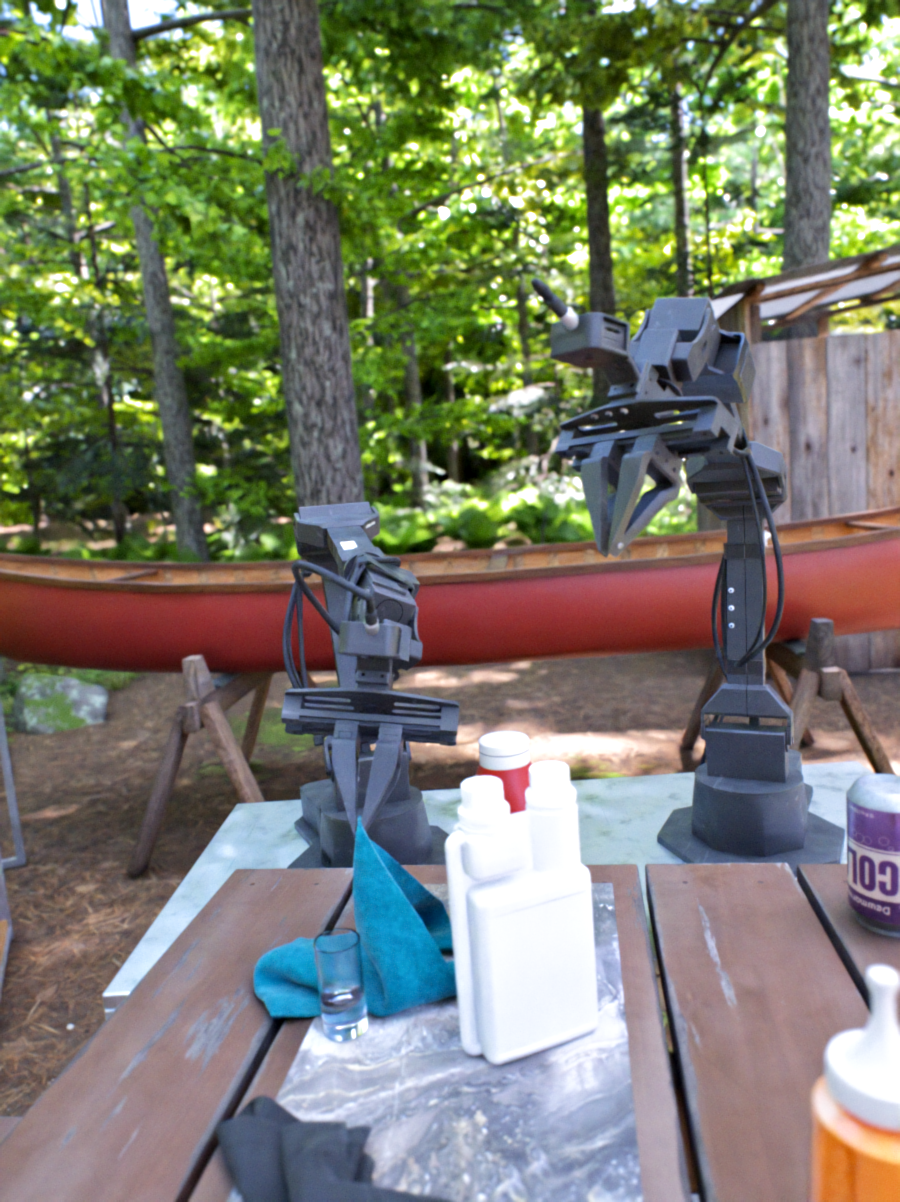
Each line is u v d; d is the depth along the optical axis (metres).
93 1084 0.591
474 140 24.489
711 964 0.676
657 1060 0.571
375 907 0.656
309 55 5.414
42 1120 0.560
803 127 6.550
